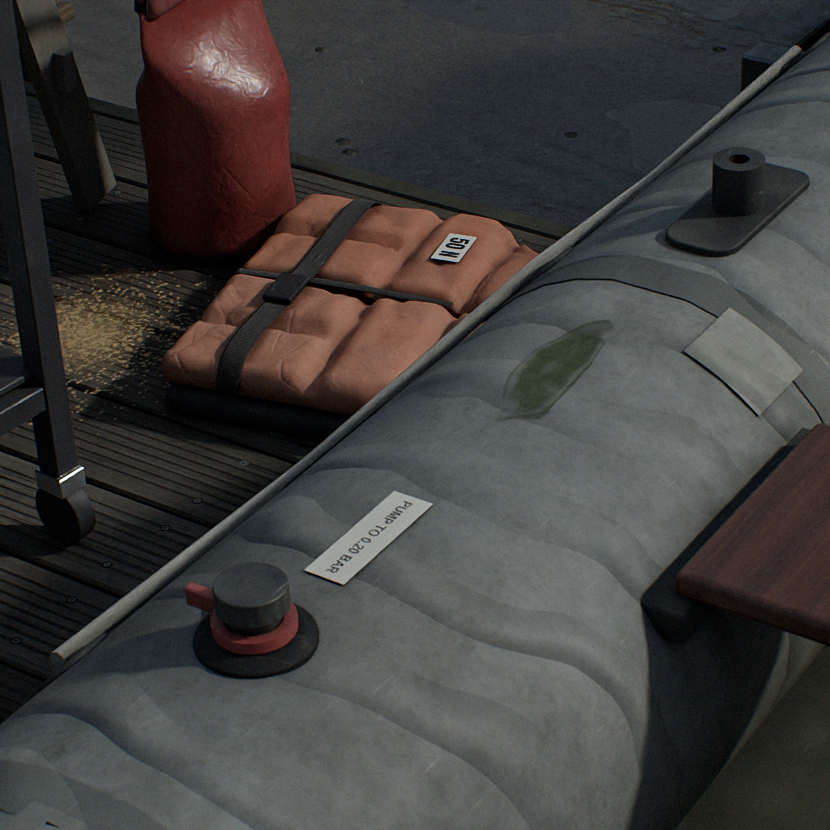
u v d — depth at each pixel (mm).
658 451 1680
